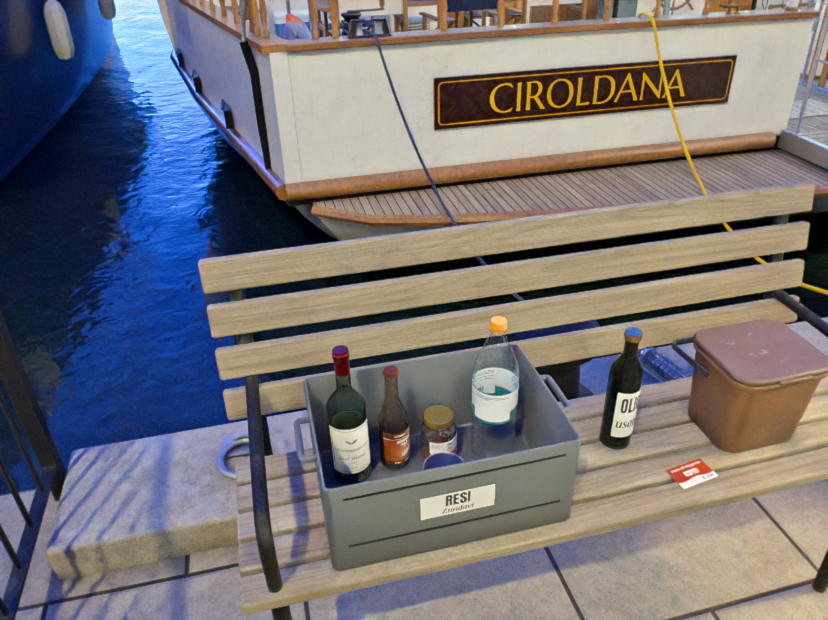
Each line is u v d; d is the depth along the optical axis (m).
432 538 1.152
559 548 1.711
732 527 1.750
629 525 1.231
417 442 1.399
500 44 3.812
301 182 3.934
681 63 4.118
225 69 4.720
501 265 1.390
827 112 4.992
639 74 4.088
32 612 1.586
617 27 3.887
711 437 1.381
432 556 1.164
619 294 1.474
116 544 1.648
